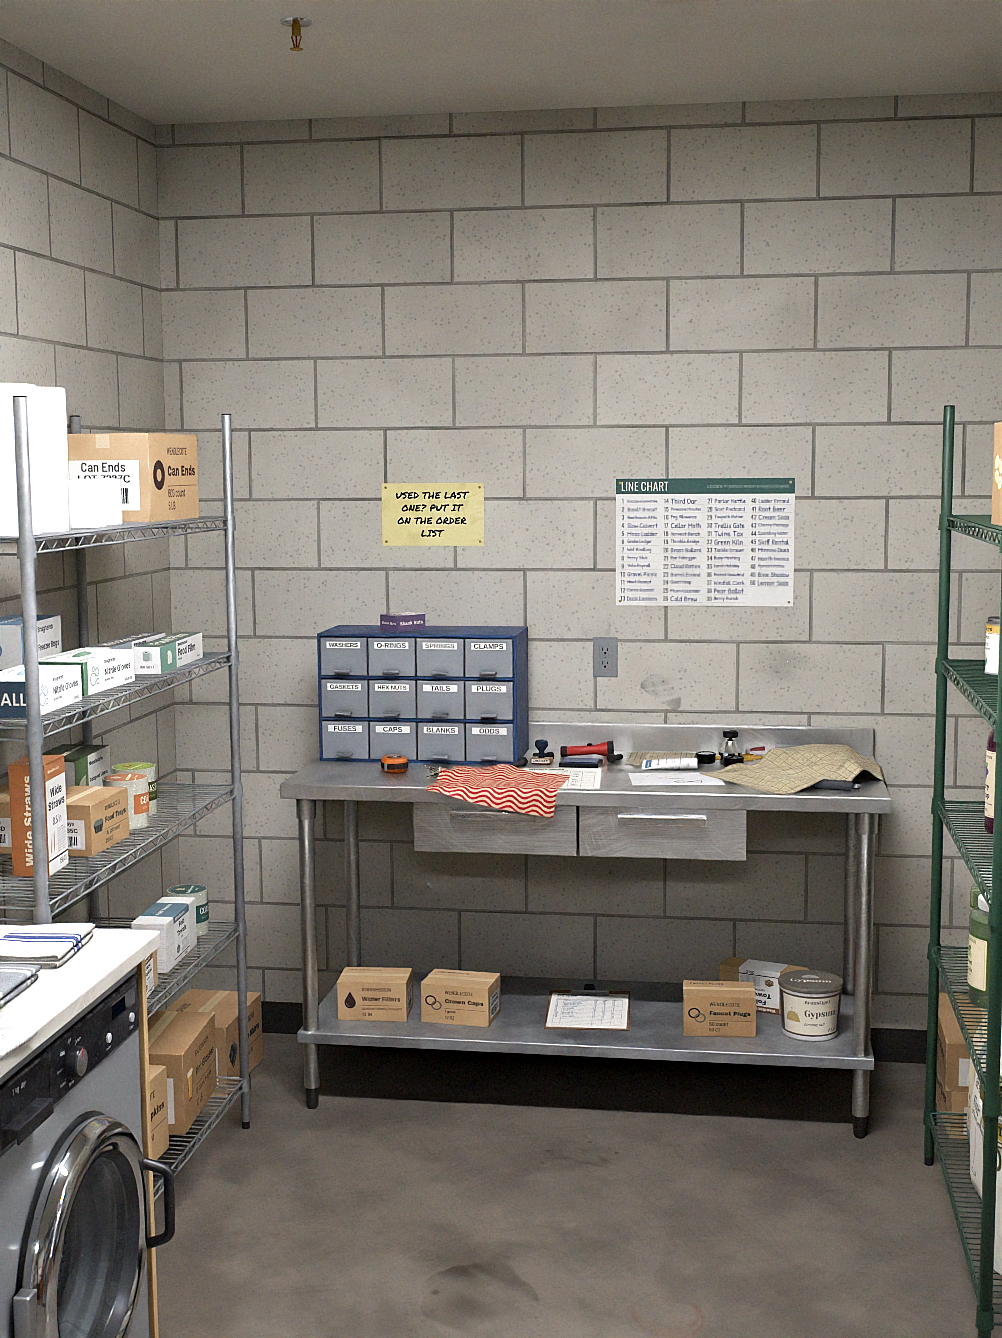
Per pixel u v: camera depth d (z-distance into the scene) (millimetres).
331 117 4606
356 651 4510
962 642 4530
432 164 4584
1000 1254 3182
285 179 4651
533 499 4659
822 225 4447
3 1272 2401
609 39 3774
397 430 4693
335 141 4616
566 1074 4628
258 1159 4077
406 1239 3652
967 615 4519
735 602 4606
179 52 3865
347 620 4786
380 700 4517
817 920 4688
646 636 4660
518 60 3965
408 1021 4430
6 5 3460
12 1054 2350
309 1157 4087
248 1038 4639
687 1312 3331
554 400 4615
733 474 4566
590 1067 4680
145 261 4625
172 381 4775
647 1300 3380
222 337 4736
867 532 4532
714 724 4656
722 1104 4404
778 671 4616
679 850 4135
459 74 4105
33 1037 2419
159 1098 3755
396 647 4491
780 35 3749
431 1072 4650
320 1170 4011
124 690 3417
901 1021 4689
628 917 4771
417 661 4488
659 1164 4032
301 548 4779
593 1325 3284
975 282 4407
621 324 4561
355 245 4645
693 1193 3871
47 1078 2536
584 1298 3390
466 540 4699
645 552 4626
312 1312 3341
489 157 4558
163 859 4825
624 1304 3364
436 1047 4299
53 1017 2489
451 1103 4424
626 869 4754
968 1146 4125
